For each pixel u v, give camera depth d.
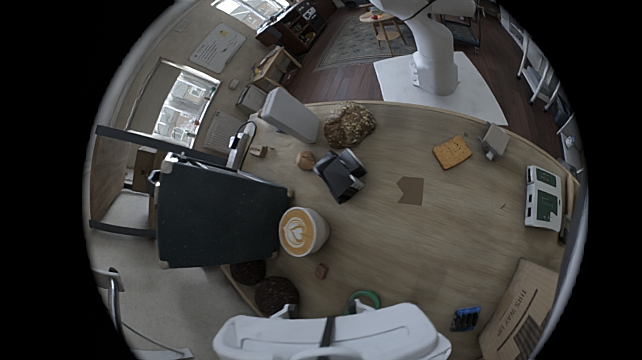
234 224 0.260
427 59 0.268
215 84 1.449
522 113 0.529
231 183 0.237
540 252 0.098
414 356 0.068
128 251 0.168
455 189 0.221
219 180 0.216
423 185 0.250
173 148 0.356
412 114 0.267
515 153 0.154
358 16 1.558
